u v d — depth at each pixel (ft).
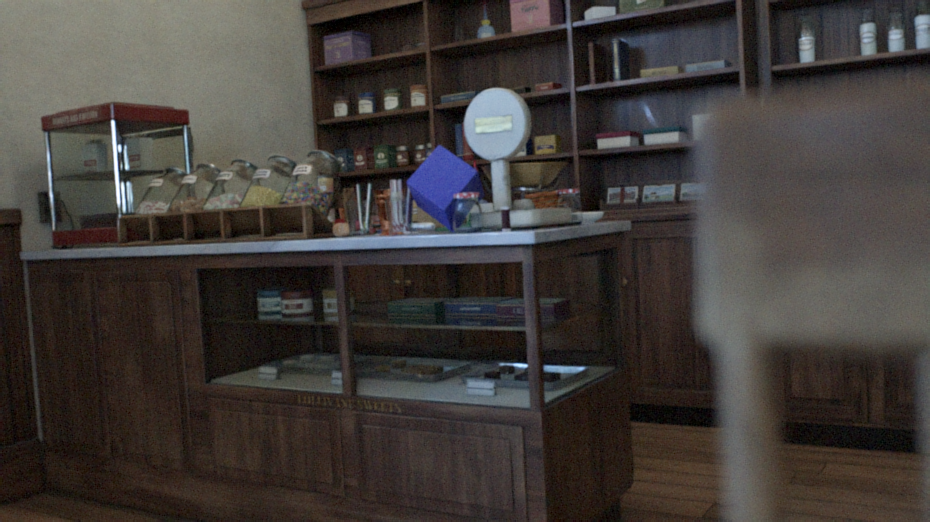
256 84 13.800
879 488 8.916
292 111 14.516
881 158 0.994
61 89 10.827
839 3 11.168
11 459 10.102
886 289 1.002
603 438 7.981
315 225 8.341
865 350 1.034
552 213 7.439
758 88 11.796
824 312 1.035
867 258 1.009
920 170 0.976
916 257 0.985
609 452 8.102
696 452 10.627
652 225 11.758
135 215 9.344
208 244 8.553
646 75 11.970
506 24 13.705
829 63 10.749
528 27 12.813
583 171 12.557
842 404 10.327
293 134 14.529
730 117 1.068
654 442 11.183
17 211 10.223
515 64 13.680
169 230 9.368
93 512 9.571
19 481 10.180
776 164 1.047
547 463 6.960
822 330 1.038
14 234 10.248
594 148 12.930
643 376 12.002
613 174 12.986
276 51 14.204
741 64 11.117
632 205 12.508
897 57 10.425
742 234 1.072
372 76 15.127
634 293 11.978
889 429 10.134
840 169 1.015
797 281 1.047
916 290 0.987
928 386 0.996
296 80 14.612
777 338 1.064
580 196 12.447
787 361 10.624
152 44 12.054
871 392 10.118
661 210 11.824
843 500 8.643
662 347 11.826
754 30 11.674
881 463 9.726
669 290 11.713
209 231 9.109
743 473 1.073
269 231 8.351
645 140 12.066
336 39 14.673
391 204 7.895
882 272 1.003
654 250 11.778
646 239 11.844
